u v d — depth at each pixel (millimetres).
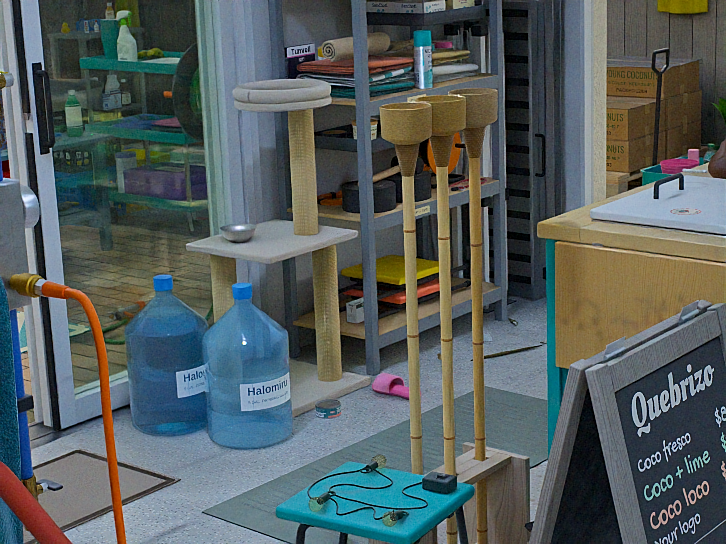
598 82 5927
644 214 3200
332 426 4728
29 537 3980
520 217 6040
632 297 3151
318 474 4329
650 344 2489
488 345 5495
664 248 3102
